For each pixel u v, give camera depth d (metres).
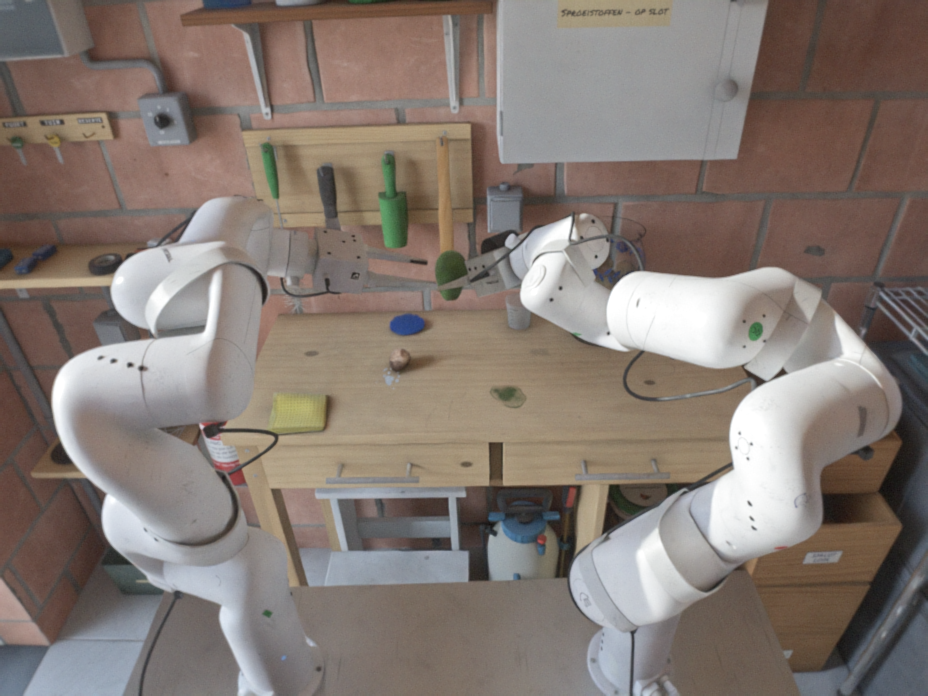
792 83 1.162
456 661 0.947
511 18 0.936
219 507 0.655
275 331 1.395
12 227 1.341
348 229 1.340
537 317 1.410
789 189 1.279
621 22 0.937
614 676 0.889
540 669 0.933
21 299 1.447
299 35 1.123
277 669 0.846
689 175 1.264
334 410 1.167
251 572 0.736
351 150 1.226
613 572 0.661
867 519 1.359
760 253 1.365
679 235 1.340
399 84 1.172
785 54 1.133
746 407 0.533
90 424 0.560
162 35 1.124
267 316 1.467
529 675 0.926
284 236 0.972
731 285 0.584
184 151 1.245
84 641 1.704
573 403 1.163
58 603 1.728
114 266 1.233
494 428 1.114
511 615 1.007
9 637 1.678
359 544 1.796
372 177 1.257
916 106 1.179
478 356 1.294
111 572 1.751
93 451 0.557
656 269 1.386
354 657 0.956
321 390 1.217
